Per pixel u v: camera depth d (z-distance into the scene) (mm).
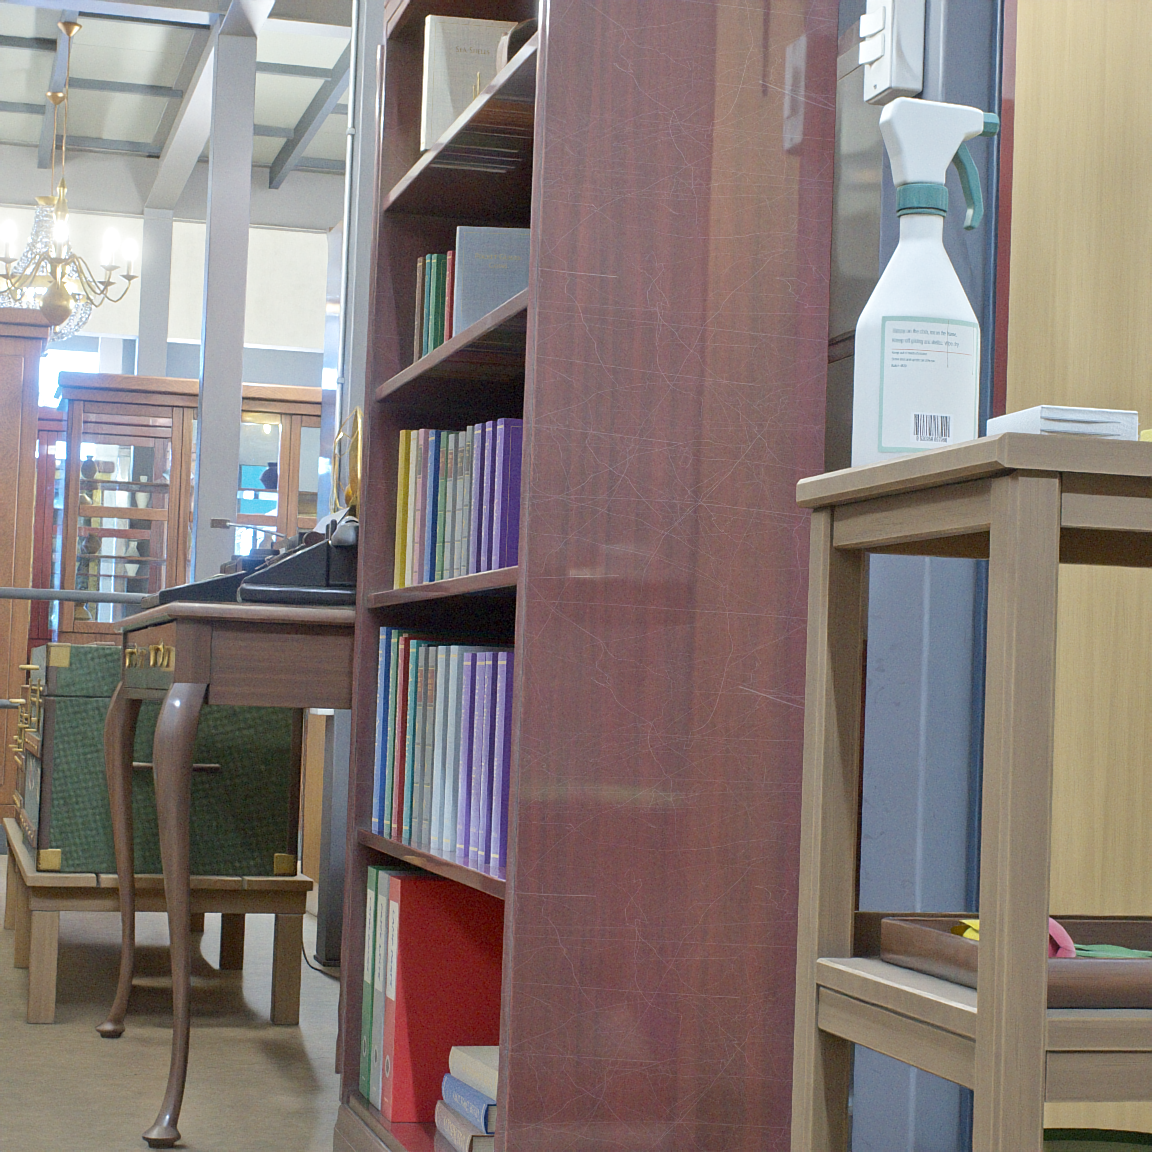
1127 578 1970
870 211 3130
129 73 11046
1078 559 1730
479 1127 2843
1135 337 1977
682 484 2441
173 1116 3380
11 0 9161
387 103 3377
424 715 3070
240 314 9219
